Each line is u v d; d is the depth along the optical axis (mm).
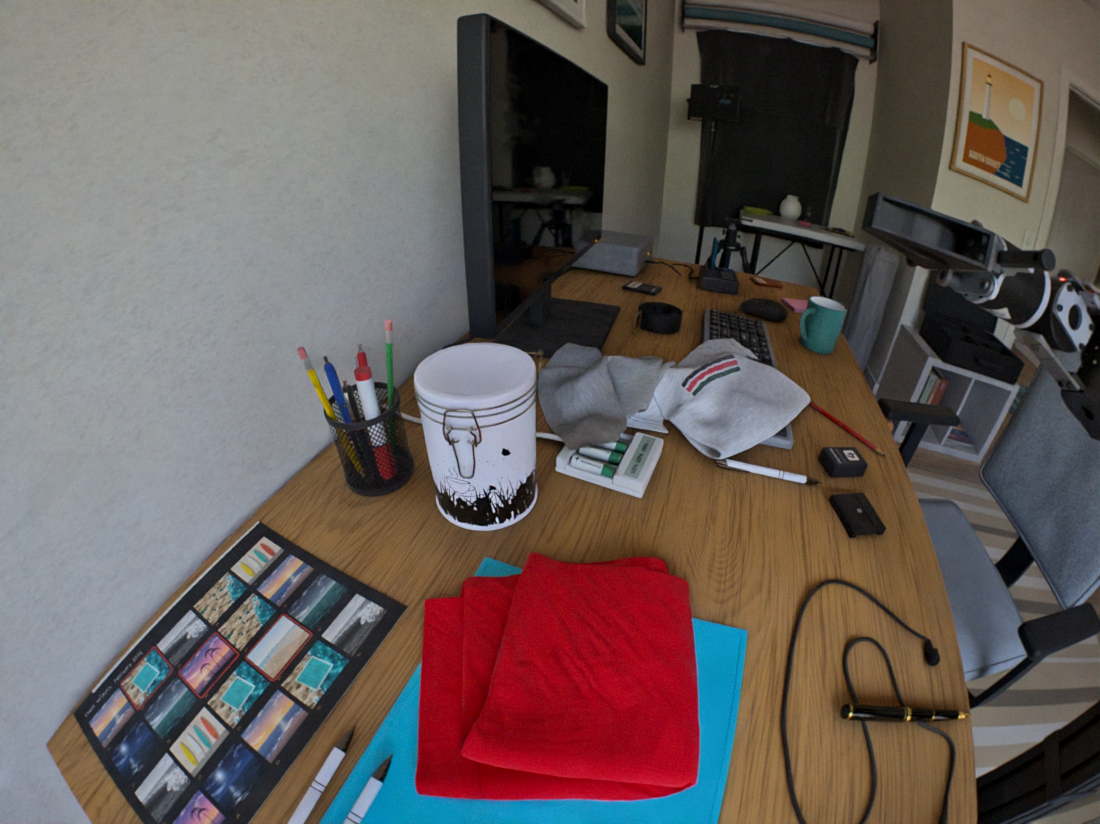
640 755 233
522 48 401
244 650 293
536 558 377
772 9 1967
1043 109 900
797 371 717
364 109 450
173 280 301
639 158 2033
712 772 235
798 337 844
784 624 333
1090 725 110
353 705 273
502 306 522
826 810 197
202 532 378
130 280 259
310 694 273
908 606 329
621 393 578
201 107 262
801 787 216
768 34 2085
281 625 319
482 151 399
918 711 232
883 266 1804
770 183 2682
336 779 223
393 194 555
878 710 241
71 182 178
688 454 527
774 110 2376
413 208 605
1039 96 867
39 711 165
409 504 452
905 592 342
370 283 565
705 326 811
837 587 359
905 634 305
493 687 272
